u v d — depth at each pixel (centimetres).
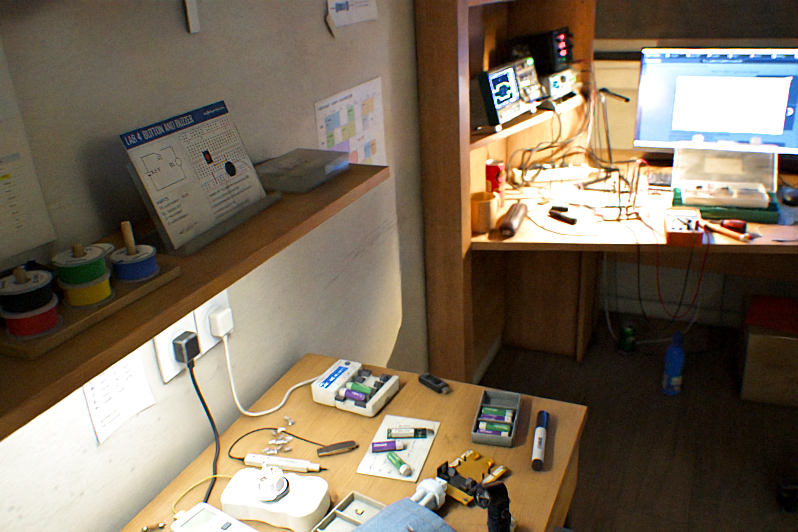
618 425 240.2
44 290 67.2
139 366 103.7
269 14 122.6
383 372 135.6
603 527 198.9
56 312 69.1
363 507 102.3
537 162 244.5
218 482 109.4
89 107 90.4
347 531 98.1
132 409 103.5
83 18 88.0
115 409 100.4
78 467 95.6
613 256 288.3
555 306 275.8
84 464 96.5
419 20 176.5
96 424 97.4
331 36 142.2
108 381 98.5
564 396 257.1
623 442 232.0
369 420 122.0
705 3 252.7
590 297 278.6
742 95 224.8
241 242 90.3
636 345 286.7
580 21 233.2
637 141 241.4
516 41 227.9
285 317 138.7
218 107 100.8
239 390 127.5
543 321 280.4
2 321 73.0
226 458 114.6
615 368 272.1
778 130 223.6
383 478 108.4
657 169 251.5
